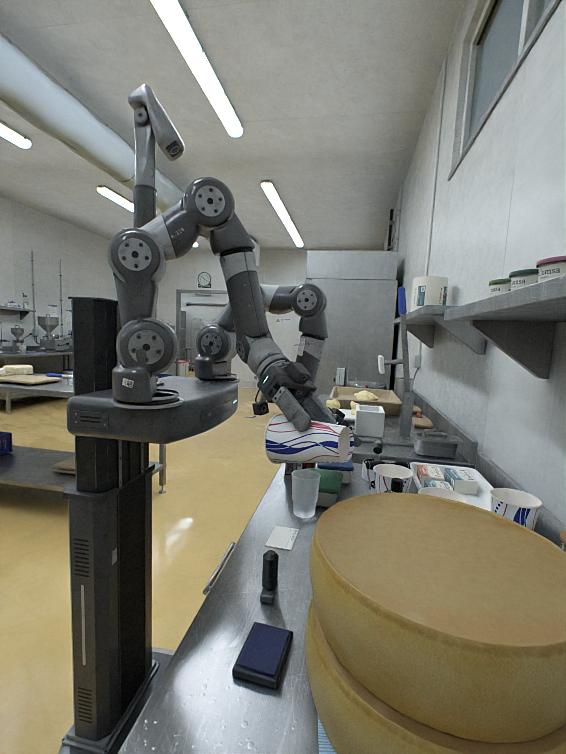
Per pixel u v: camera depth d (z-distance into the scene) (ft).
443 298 6.145
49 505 8.878
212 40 8.159
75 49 8.606
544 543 1.441
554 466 2.938
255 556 2.404
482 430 4.544
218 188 2.193
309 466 3.863
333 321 13.661
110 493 2.896
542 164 3.472
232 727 1.356
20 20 7.851
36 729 3.960
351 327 13.565
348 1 7.066
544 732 1.000
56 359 23.082
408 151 12.570
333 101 10.083
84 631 2.966
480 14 6.274
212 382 3.375
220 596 2.026
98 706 3.040
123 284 2.159
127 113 11.079
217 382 3.390
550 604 1.104
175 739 1.308
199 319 40.718
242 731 1.344
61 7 7.485
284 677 1.563
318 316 3.231
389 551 1.338
